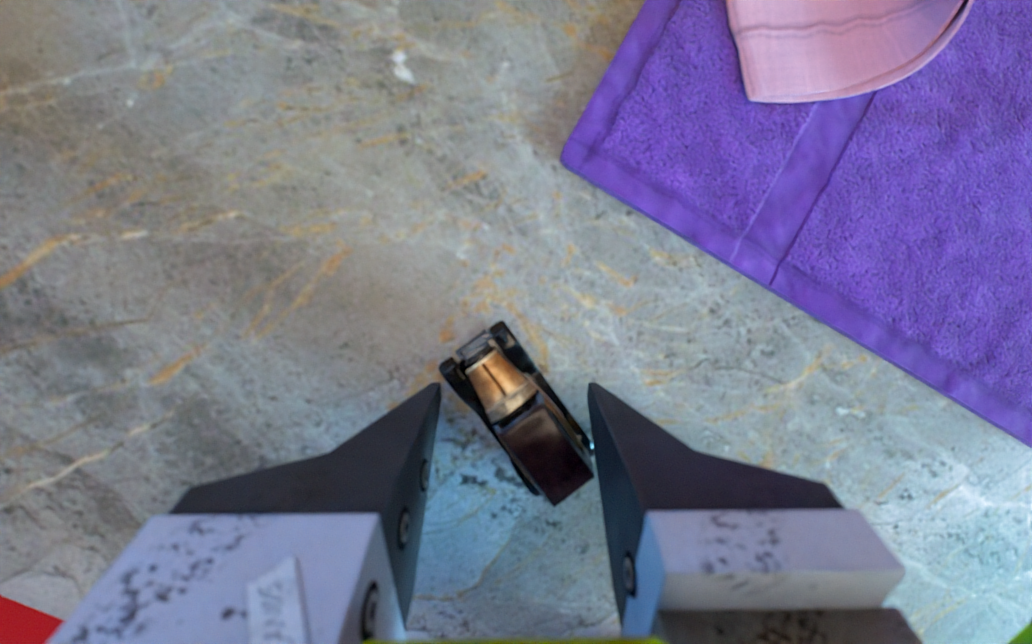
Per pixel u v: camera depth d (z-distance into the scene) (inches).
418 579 5.85
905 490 6.50
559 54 5.69
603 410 4.62
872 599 2.84
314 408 5.61
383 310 5.64
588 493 6.03
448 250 5.68
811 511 3.04
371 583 2.80
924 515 6.55
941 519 6.59
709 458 3.71
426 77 5.55
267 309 5.50
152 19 5.21
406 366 5.70
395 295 5.64
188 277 5.39
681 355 6.06
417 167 5.59
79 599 5.45
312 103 5.43
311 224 5.50
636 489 3.30
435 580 5.88
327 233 5.52
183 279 5.38
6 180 5.14
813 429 6.31
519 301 5.80
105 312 5.32
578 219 5.82
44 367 5.28
